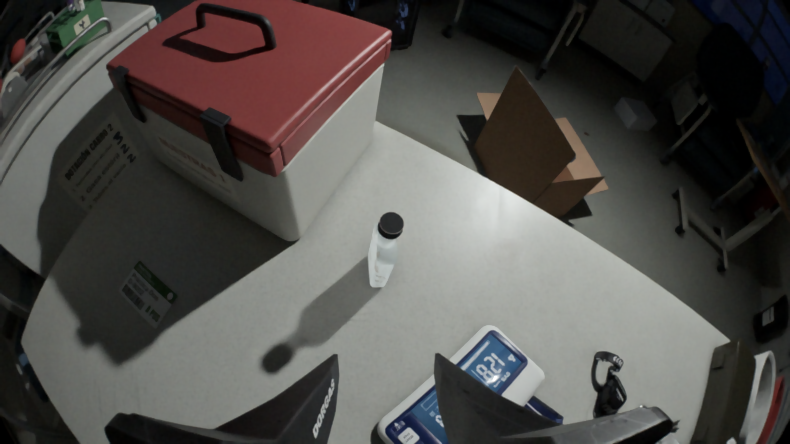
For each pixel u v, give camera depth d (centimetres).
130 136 43.3
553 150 102.6
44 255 30.6
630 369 37.9
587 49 247.0
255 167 27.1
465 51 202.0
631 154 184.4
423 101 167.7
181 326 32.3
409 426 30.2
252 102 25.0
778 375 77.9
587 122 189.5
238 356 32.2
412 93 169.6
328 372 9.6
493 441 6.0
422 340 36.8
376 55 33.3
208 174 34.3
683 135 166.7
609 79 233.4
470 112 169.8
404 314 38.0
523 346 38.1
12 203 21.3
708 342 41.7
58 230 33.2
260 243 39.3
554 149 102.0
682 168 195.8
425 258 42.0
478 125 165.7
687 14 176.0
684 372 38.2
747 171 145.8
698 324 43.5
